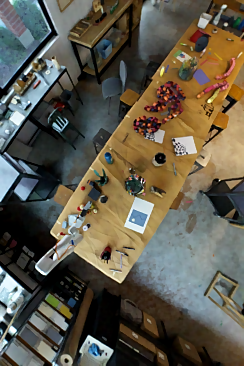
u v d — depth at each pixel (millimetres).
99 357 1210
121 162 1391
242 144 2226
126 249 1286
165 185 1338
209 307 1936
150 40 2619
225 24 1553
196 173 2216
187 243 2089
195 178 2207
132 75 2523
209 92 1434
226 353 1823
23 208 2322
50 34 1646
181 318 1943
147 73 1898
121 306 1859
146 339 1549
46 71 1653
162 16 2696
